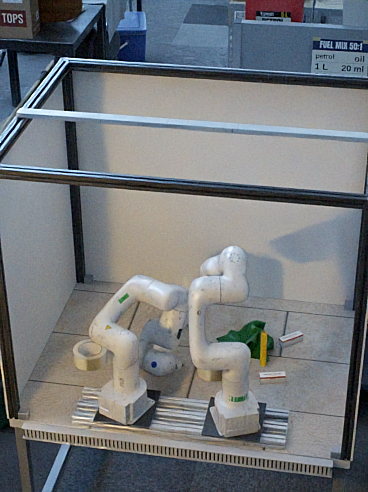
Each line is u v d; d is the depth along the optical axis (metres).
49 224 3.450
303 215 3.563
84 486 3.940
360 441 4.142
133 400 3.111
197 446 3.102
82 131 3.555
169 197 3.627
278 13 4.118
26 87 7.294
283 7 4.103
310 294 3.728
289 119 3.386
